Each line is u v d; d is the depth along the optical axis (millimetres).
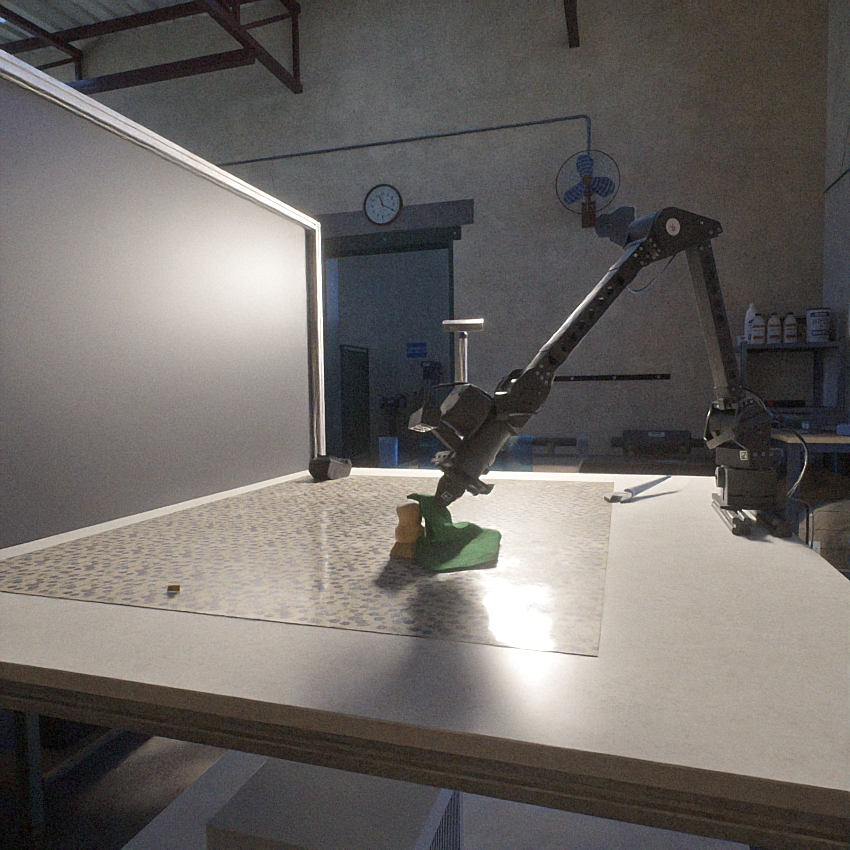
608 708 510
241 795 1051
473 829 1312
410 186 4929
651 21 4365
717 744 456
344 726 507
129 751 2025
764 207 4233
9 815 1724
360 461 8923
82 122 1233
